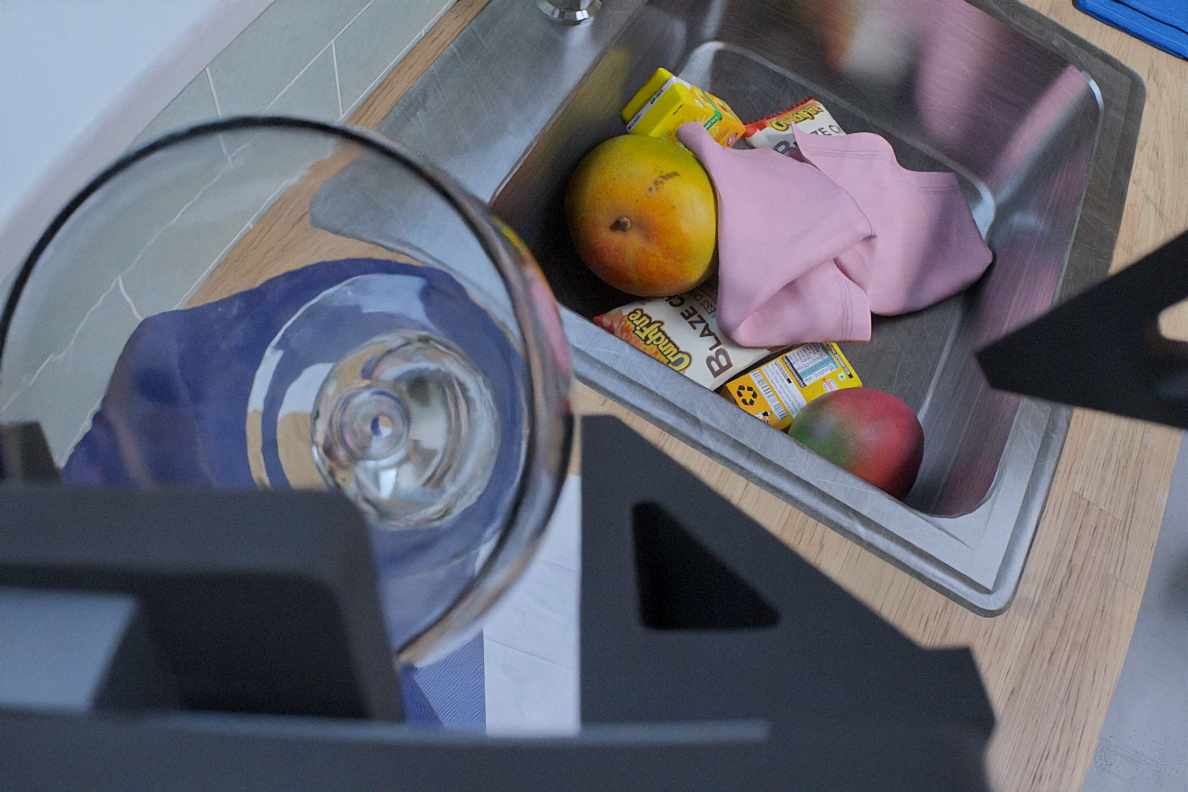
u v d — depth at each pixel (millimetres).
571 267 806
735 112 893
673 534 89
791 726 66
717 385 720
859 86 883
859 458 644
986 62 782
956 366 753
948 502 611
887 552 531
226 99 508
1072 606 524
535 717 486
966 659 69
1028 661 508
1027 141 807
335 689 53
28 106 397
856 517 540
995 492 552
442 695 487
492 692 490
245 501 53
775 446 559
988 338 711
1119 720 583
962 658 69
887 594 524
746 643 73
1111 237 644
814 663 70
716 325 727
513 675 495
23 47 413
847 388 678
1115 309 69
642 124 782
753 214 708
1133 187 673
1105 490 558
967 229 846
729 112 828
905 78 846
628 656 73
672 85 762
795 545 535
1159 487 561
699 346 720
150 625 52
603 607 78
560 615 510
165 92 425
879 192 790
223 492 54
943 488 634
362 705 53
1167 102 721
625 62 746
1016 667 506
